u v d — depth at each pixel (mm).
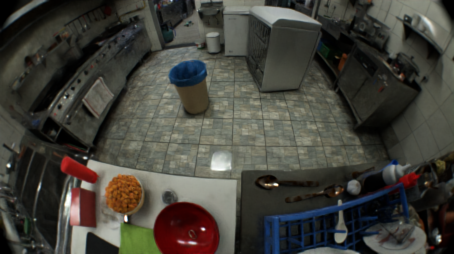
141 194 307
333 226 276
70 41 981
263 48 1375
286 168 1242
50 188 380
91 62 1117
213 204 344
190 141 1430
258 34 1394
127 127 1557
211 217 258
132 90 1970
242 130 1486
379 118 1132
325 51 2002
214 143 1411
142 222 307
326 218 289
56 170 455
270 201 343
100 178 371
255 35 1488
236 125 1522
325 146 1342
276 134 1447
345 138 1381
